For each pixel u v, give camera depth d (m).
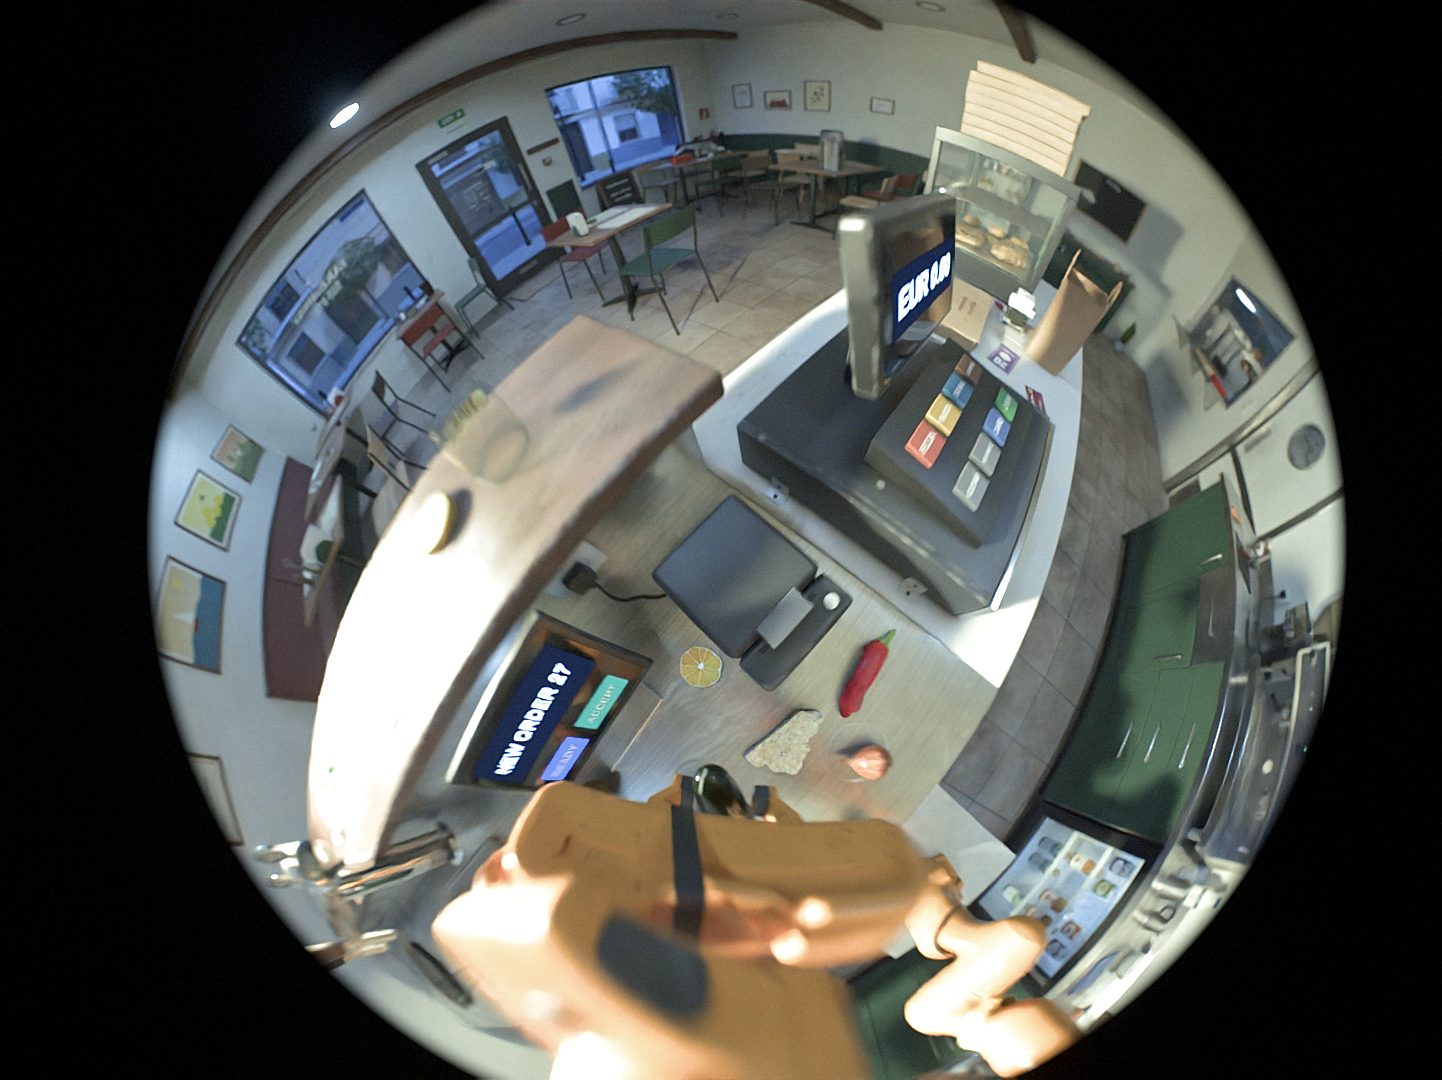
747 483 0.528
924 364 0.462
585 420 0.324
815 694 0.420
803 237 2.439
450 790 0.370
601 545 0.430
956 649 0.417
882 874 0.094
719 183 2.408
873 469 0.404
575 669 0.298
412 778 0.214
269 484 0.842
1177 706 0.414
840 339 0.489
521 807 0.374
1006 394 0.395
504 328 2.404
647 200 3.064
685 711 0.425
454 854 0.308
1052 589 1.236
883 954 0.693
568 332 0.393
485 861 0.307
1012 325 0.647
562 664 0.285
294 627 0.765
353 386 1.684
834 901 0.074
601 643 0.317
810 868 0.102
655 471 0.431
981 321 0.591
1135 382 1.683
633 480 0.327
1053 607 1.208
